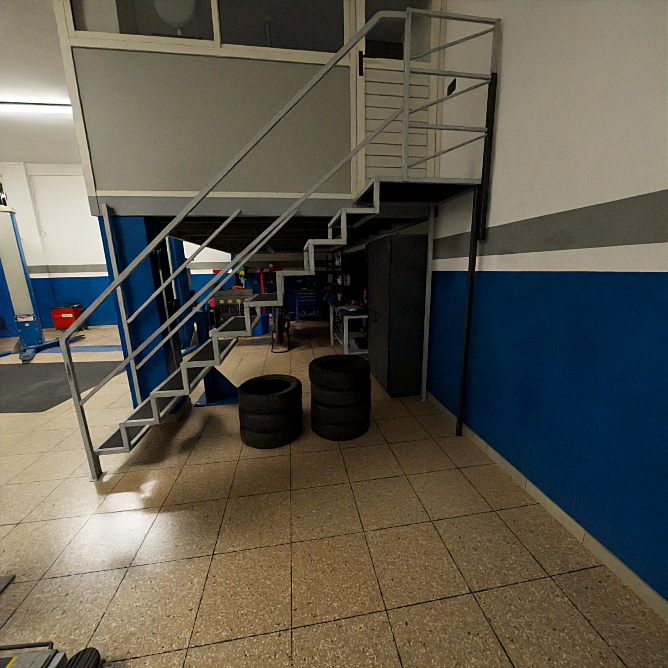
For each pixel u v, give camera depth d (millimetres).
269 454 2361
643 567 1270
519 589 1327
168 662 1099
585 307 1473
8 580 1390
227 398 3390
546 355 1720
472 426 2497
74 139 5862
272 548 1556
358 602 1292
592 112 1379
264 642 1156
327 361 2852
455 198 2540
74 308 7457
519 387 1944
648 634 1145
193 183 2501
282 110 1783
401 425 2757
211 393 3402
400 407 3114
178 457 2343
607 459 1404
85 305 7899
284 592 1339
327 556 1507
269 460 2286
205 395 3398
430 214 2809
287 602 1298
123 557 1517
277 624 1216
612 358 1359
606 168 1335
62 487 2028
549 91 1596
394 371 3270
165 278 2870
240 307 3210
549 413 1721
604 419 1409
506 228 1979
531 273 1795
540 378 1772
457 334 2650
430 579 1382
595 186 1389
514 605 1264
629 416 1300
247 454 2367
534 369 1813
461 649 1121
